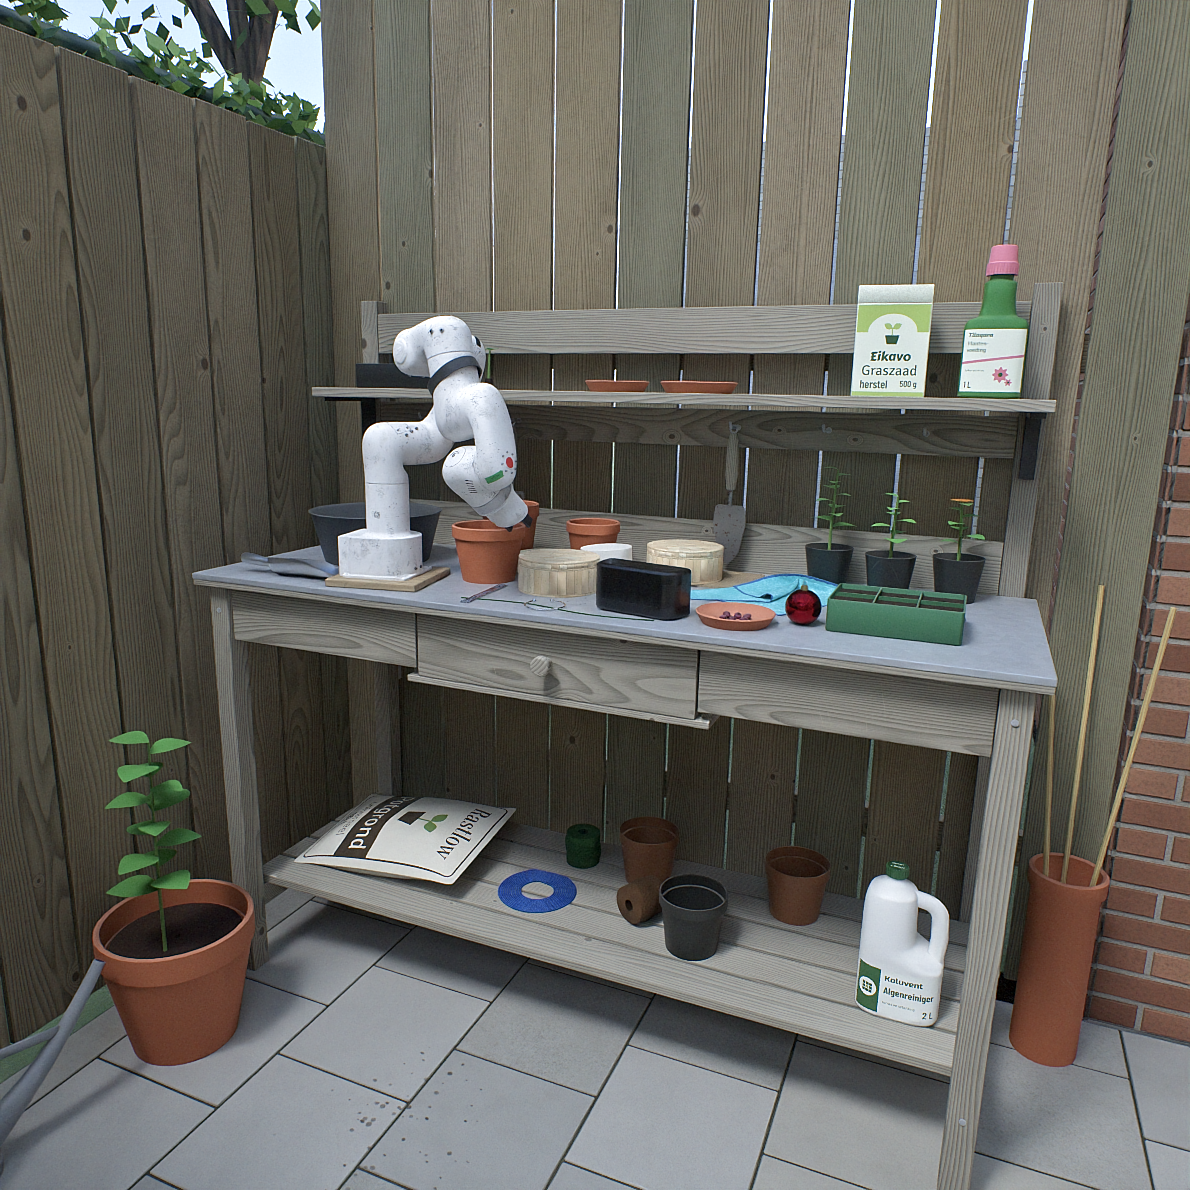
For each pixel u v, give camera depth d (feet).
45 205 5.033
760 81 5.697
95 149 5.274
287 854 6.725
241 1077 5.395
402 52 6.617
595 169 6.222
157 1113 5.115
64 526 5.344
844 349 5.618
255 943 6.360
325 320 7.258
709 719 4.721
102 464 5.536
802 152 5.681
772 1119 5.172
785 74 5.632
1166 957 5.757
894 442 5.608
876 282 5.660
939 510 5.775
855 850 6.438
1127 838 5.712
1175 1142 5.031
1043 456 5.480
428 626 5.246
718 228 5.975
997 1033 5.896
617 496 6.630
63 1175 4.694
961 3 5.190
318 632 5.583
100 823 5.785
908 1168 4.842
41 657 5.334
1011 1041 5.793
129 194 5.512
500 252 6.620
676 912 5.442
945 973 5.450
